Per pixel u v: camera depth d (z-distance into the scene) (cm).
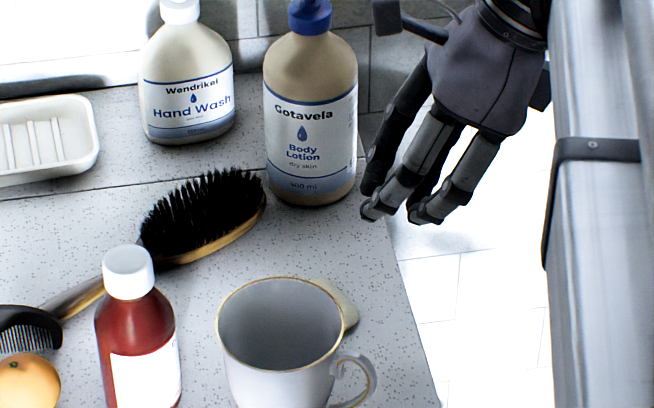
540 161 148.6
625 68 77.1
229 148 126.8
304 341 104.3
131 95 132.0
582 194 69.0
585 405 60.1
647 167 65.3
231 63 124.0
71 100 128.7
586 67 77.2
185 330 111.8
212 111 125.3
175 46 120.9
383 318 112.7
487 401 172.7
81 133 127.0
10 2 125.4
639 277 65.1
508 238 155.1
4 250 117.9
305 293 101.7
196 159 125.8
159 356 100.9
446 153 107.8
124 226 119.9
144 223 116.7
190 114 124.7
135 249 98.4
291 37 113.8
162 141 126.3
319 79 112.9
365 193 106.8
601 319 63.3
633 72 70.2
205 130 126.3
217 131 127.1
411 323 112.3
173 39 120.8
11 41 128.0
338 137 116.9
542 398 174.1
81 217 120.7
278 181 120.5
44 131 127.3
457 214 151.5
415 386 107.9
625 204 68.5
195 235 117.3
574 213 68.1
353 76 114.8
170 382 103.5
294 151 117.2
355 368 109.1
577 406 60.6
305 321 103.2
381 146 106.6
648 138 66.4
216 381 108.2
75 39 129.0
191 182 123.7
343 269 116.4
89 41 129.4
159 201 122.0
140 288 97.6
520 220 153.7
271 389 97.2
